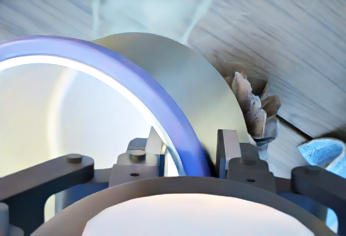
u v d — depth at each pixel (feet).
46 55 0.745
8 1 1.741
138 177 0.557
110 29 1.804
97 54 0.720
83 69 0.731
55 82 1.039
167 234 0.175
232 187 0.353
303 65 1.892
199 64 0.916
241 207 0.195
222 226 0.181
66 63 0.736
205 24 1.791
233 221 0.185
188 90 0.833
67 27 1.800
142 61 0.822
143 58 0.833
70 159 0.635
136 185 0.357
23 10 1.761
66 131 1.076
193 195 0.203
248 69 1.904
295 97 1.982
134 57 0.824
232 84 1.815
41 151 1.058
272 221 0.186
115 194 0.352
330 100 1.990
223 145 0.725
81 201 0.364
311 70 1.905
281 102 1.997
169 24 1.789
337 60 1.878
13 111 0.961
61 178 0.601
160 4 1.742
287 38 1.823
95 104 1.044
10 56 0.763
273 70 1.906
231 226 0.182
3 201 0.542
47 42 0.739
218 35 1.817
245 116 1.815
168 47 0.911
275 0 1.734
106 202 0.344
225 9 1.755
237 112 0.928
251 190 0.357
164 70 0.831
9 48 0.758
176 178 0.360
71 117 1.066
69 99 1.059
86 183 0.632
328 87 1.952
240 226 0.182
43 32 1.813
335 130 2.082
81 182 0.627
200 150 0.720
